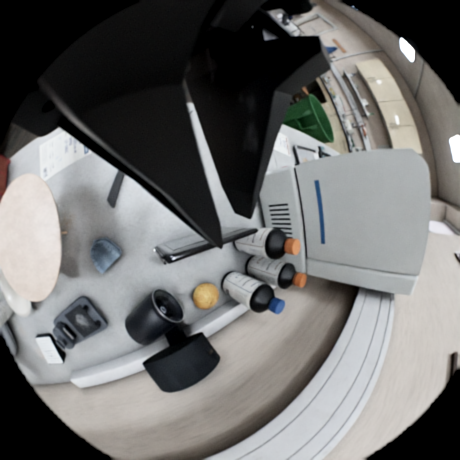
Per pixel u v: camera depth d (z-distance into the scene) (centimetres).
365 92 110.6
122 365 18.7
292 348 26.0
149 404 12.7
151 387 17.6
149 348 25.8
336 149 186.0
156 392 16.5
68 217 15.7
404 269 16.9
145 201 26.7
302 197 33.8
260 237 32.9
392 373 7.7
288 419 8.2
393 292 19.4
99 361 16.7
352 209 24.8
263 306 29.0
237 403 15.3
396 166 14.0
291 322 33.9
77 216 17.2
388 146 137.4
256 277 41.6
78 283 17.3
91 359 15.2
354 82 112.4
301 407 9.6
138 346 25.1
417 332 10.5
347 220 26.5
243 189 6.0
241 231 27.7
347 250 28.3
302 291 44.8
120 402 10.1
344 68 103.0
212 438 7.2
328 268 33.6
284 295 45.7
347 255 28.6
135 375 19.9
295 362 22.1
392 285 19.6
